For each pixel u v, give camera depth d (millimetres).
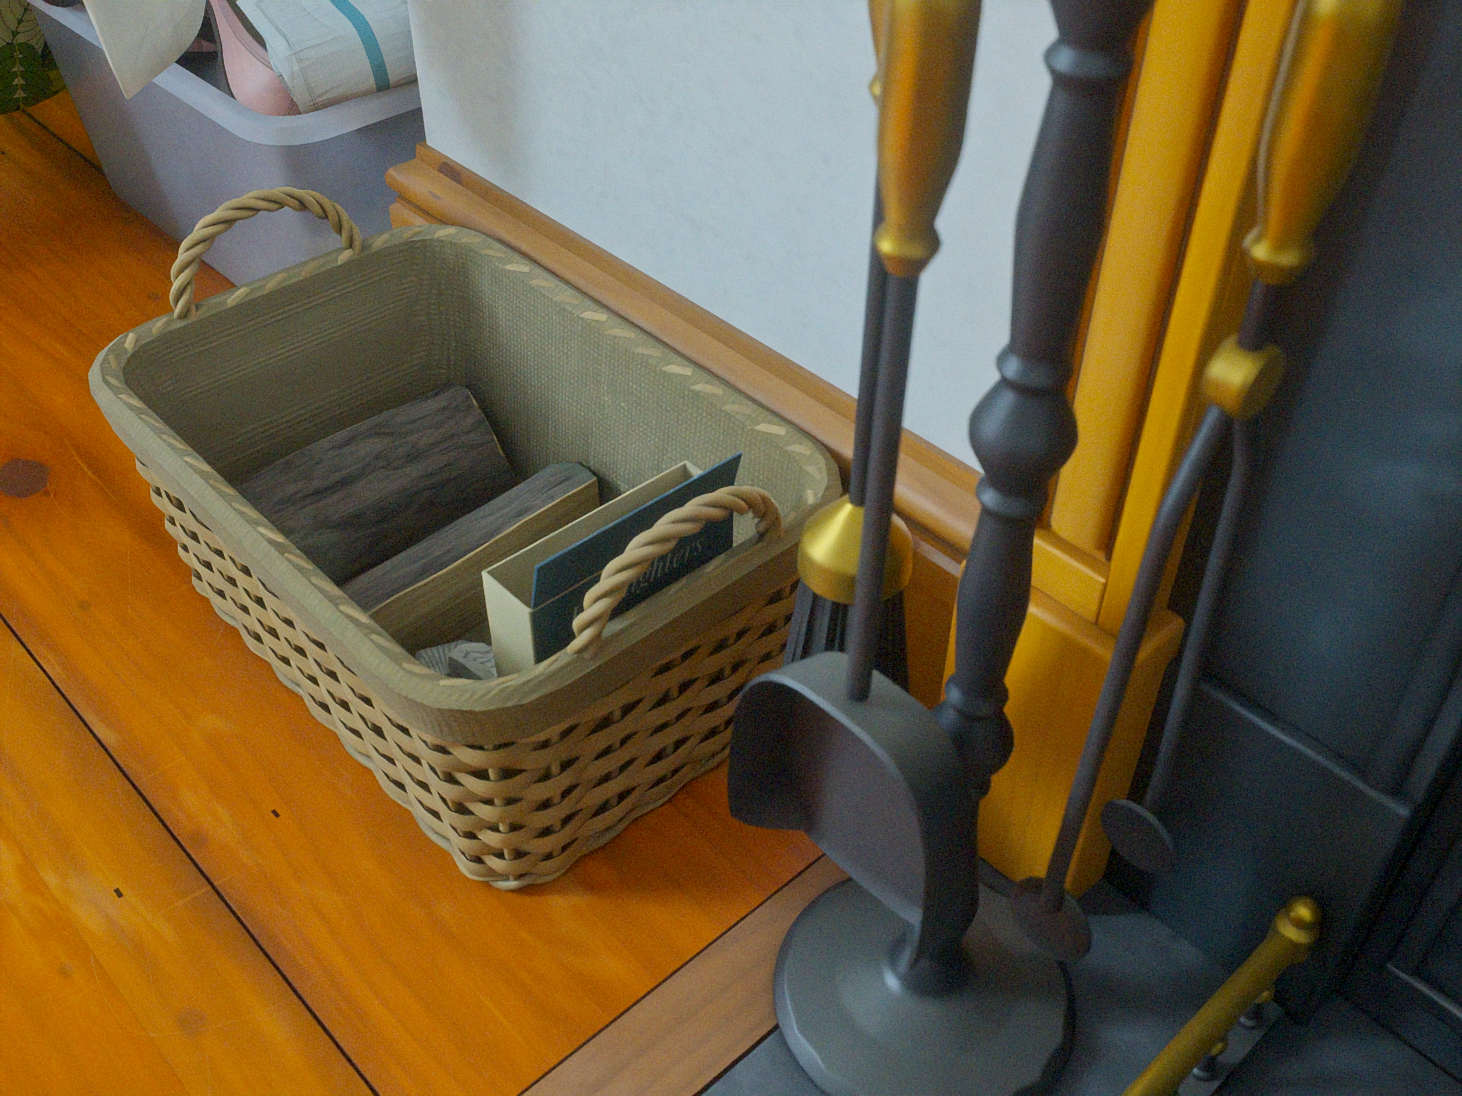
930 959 606
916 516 680
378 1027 631
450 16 826
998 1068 604
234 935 666
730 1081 614
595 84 752
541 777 644
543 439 865
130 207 1188
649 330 784
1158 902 669
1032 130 556
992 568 462
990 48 553
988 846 691
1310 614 537
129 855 699
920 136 318
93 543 871
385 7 882
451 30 832
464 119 865
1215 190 451
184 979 648
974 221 599
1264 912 618
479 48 818
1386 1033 634
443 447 861
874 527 400
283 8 898
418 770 650
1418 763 531
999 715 516
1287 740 565
